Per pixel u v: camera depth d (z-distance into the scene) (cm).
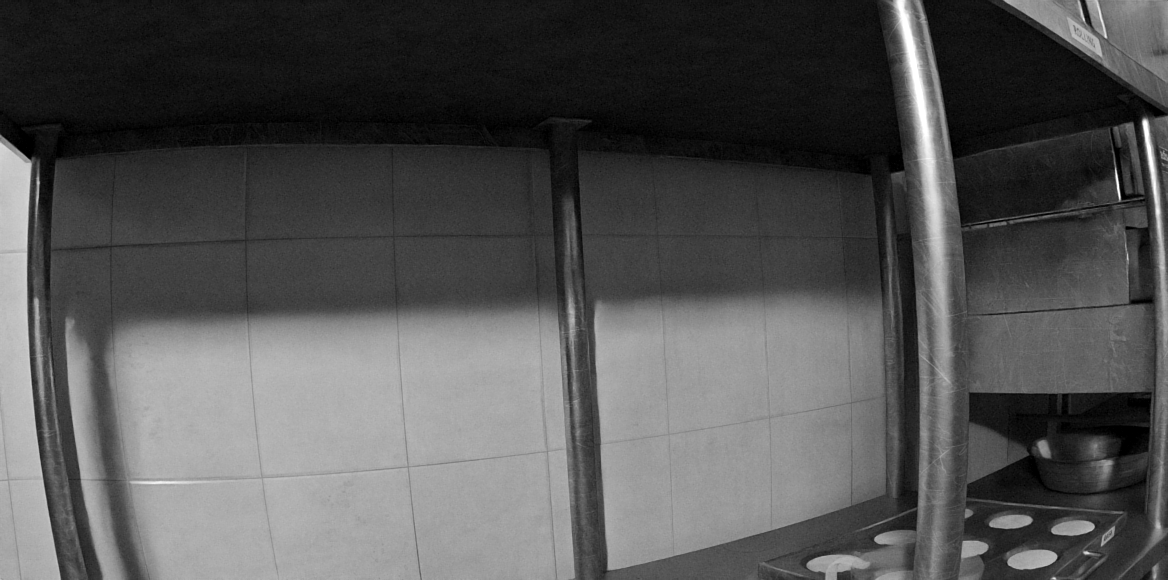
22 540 69.0
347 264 94.1
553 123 100.2
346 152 94.6
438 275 99.7
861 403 133.9
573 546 99.3
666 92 89.8
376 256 95.9
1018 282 115.2
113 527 75.9
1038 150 108.6
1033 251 111.7
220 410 85.2
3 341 70.0
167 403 81.8
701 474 116.8
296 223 91.2
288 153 91.0
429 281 99.1
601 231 111.0
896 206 141.5
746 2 62.2
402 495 95.5
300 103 81.2
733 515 119.3
